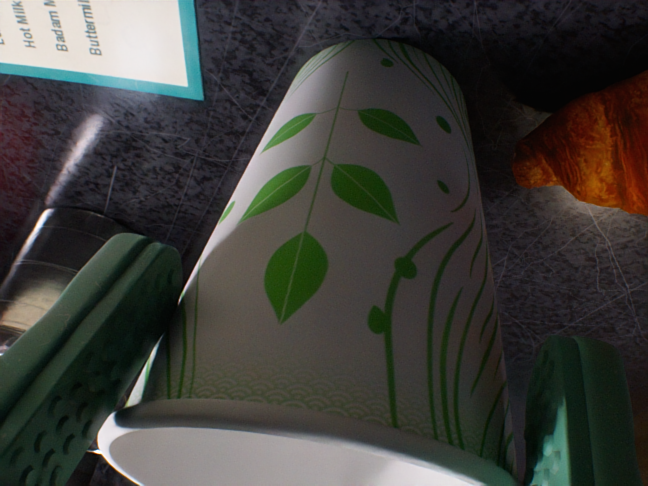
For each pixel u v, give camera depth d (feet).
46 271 0.682
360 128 0.388
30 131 0.646
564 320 0.770
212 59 0.528
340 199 0.338
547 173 0.468
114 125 0.617
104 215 0.756
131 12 0.495
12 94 0.602
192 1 0.478
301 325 0.275
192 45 0.515
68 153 0.667
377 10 0.461
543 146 0.458
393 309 0.288
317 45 0.498
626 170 0.433
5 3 0.503
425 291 0.305
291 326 0.276
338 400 0.248
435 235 0.337
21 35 0.532
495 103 0.514
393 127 0.393
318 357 0.263
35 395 0.223
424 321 0.291
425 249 0.325
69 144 0.654
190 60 0.529
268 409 0.237
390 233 0.323
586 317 0.756
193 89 0.557
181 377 0.275
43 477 0.229
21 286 0.667
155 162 0.655
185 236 0.762
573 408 0.242
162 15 0.494
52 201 0.750
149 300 0.301
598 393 0.247
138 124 0.611
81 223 0.732
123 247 0.303
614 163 0.437
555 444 0.241
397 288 0.298
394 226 0.328
